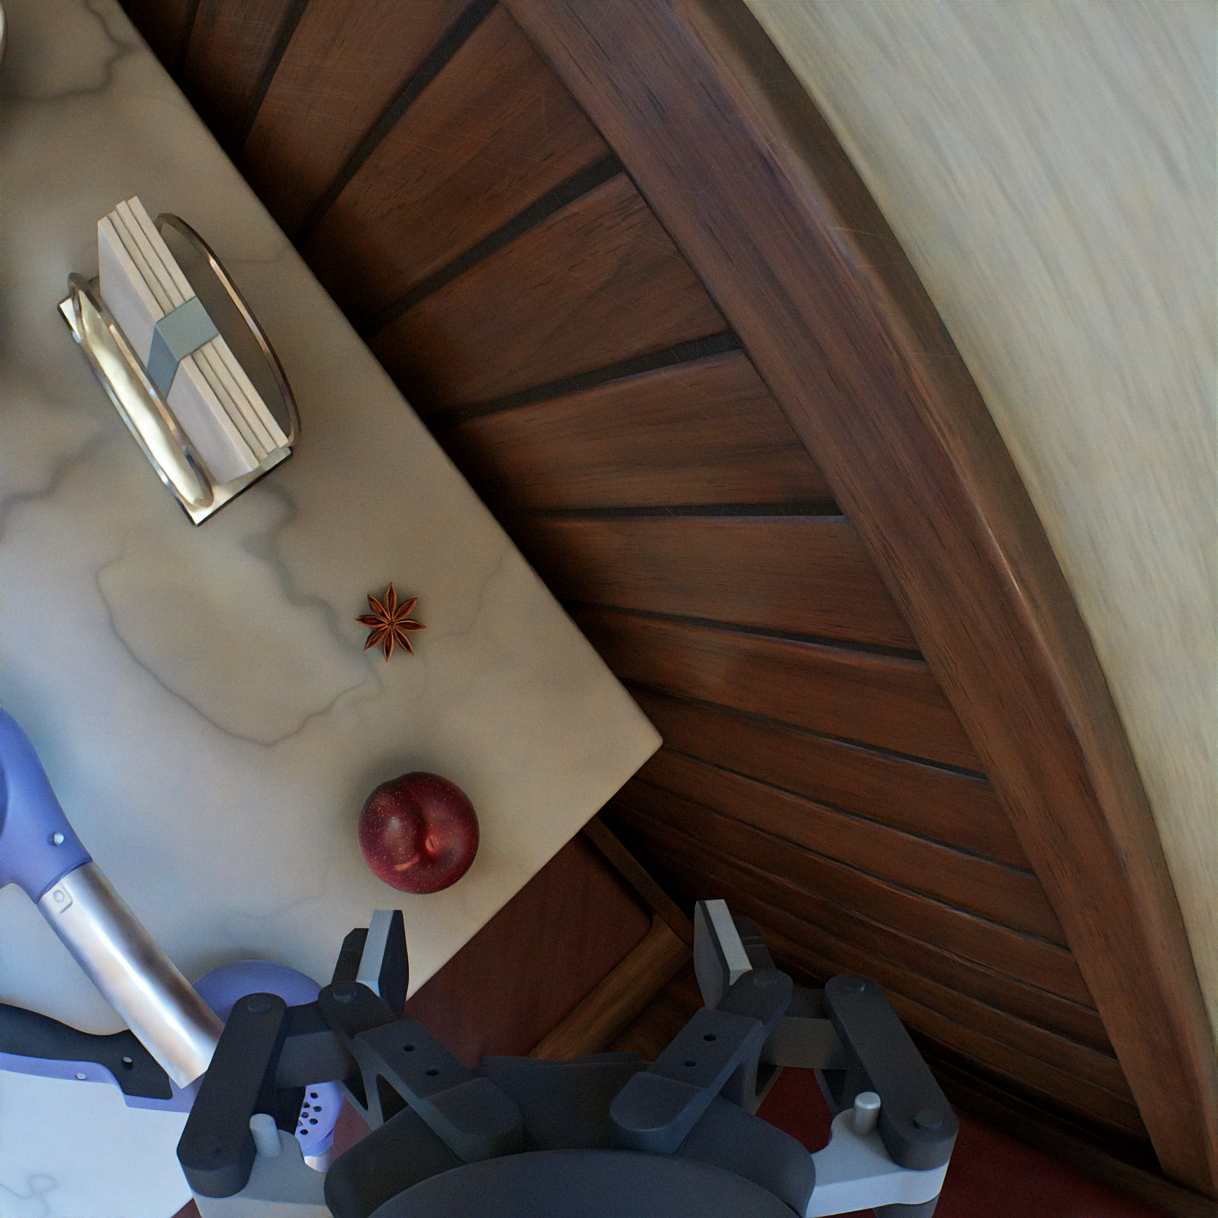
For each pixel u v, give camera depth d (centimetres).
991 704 28.4
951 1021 62.7
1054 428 22.0
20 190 36.1
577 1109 15.7
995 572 24.1
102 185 38.3
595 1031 90.9
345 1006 18.4
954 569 25.3
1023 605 24.3
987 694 28.2
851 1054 17.2
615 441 38.9
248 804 44.2
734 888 79.6
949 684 29.5
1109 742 26.4
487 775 50.4
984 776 36.0
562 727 52.3
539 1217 10.0
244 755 44.0
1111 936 32.3
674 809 74.5
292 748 45.2
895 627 33.2
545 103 26.3
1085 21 13.6
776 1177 13.7
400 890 44.7
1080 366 20.0
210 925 43.4
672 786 70.0
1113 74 14.1
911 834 45.1
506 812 51.0
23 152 35.9
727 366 29.8
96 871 34.3
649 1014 92.3
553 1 20.1
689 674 51.3
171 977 33.6
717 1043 16.8
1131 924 30.6
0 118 34.9
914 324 21.2
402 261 41.0
